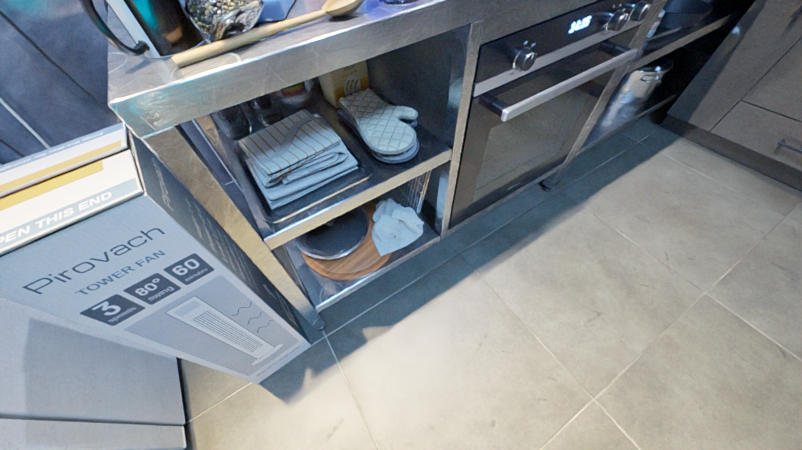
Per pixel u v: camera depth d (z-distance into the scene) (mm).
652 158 1404
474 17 479
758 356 875
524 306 1014
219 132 806
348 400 878
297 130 631
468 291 1061
